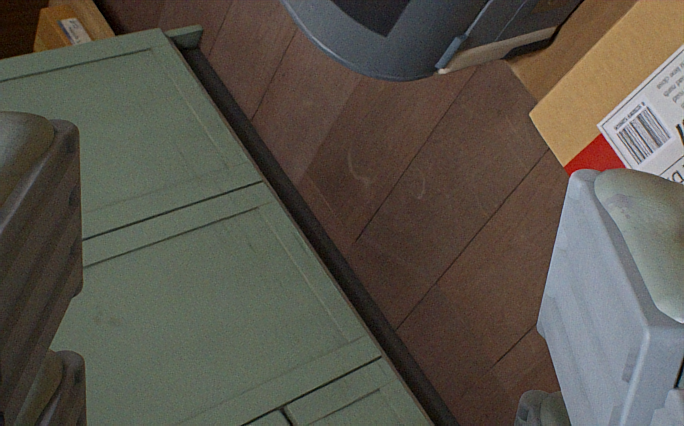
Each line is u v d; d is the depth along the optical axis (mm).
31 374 95
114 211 2006
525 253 1852
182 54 2414
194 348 1906
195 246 2037
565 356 102
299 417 1902
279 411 1893
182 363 1879
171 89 2249
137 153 2114
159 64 2278
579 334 98
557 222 1777
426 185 1995
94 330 1850
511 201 1843
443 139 1926
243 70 2339
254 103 2342
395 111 2003
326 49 513
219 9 2344
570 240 103
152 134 2158
